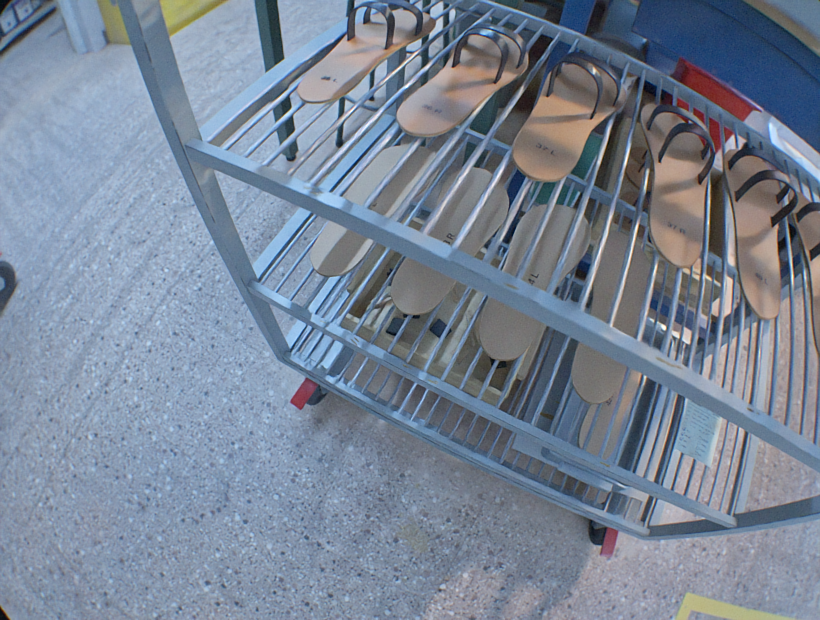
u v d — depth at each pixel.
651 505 0.718
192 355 0.984
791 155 1.137
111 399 0.910
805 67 0.362
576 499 0.719
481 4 0.523
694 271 0.865
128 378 0.940
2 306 0.985
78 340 0.968
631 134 0.404
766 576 0.770
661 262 0.882
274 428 0.925
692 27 0.461
